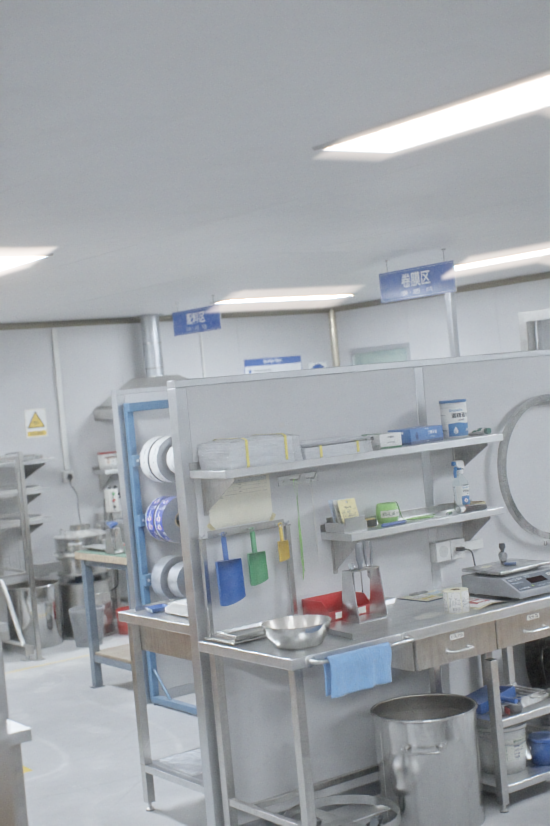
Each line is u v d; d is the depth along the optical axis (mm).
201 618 5003
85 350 10383
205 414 5050
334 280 8657
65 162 3550
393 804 4893
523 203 5395
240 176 4052
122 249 5743
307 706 5279
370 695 5471
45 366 10177
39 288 7279
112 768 6221
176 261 6477
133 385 10396
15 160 3457
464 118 3391
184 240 5616
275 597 5208
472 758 4965
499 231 6442
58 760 6446
